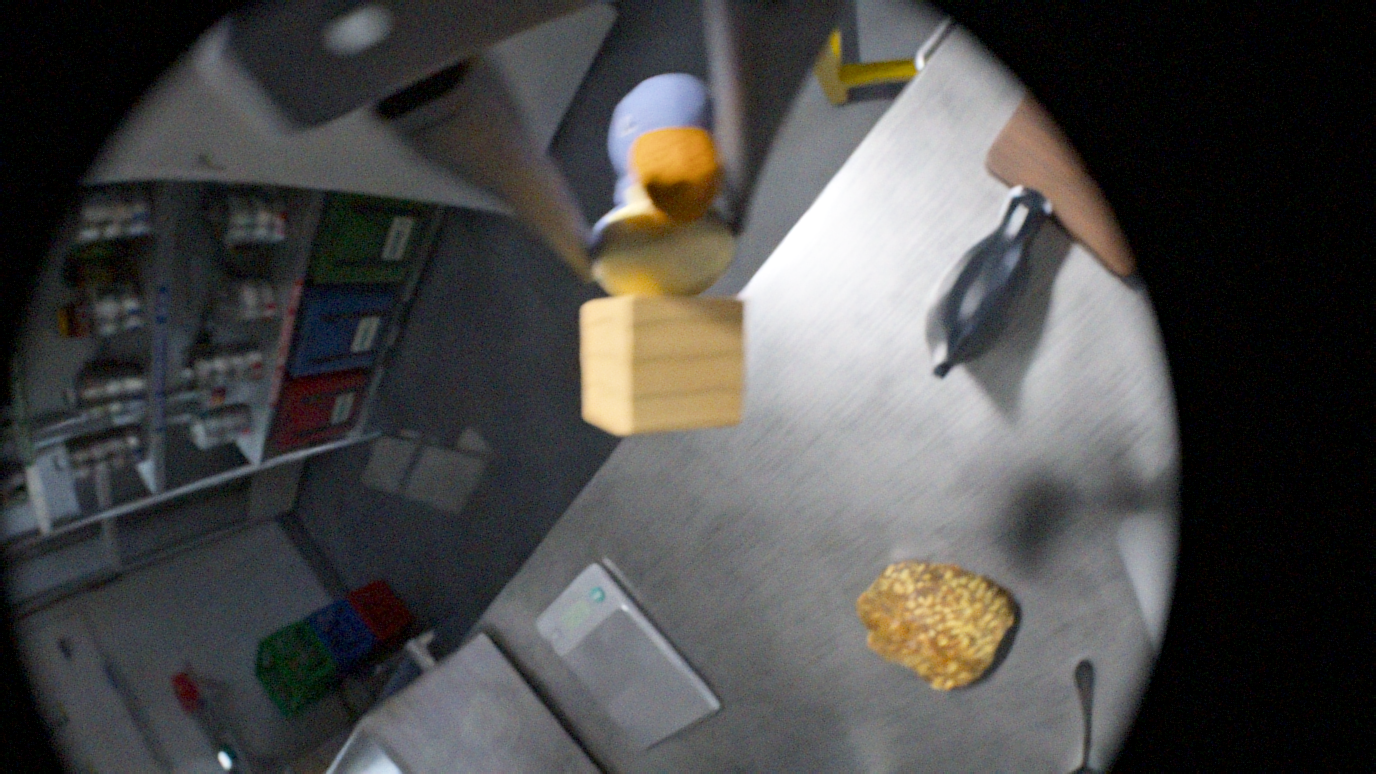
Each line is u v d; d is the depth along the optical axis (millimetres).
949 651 374
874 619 414
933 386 363
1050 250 295
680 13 1123
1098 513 321
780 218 1168
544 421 1744
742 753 563
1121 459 303
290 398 1745
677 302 153
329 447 2078
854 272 369
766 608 494
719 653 540
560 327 1595
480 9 61
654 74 1208
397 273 1666
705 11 1093
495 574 2133
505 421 1842
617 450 533
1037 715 379
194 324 1704
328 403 1912
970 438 358
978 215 313
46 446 1499
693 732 593
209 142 778
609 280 164
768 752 543
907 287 352
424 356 1972
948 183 317
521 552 2005
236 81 63
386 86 70
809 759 517
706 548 510
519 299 1648
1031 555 355
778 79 87
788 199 1145
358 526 2628
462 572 2254
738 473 468
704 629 541
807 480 436
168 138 717
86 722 1826
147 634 2209
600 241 157
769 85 88
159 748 1906
